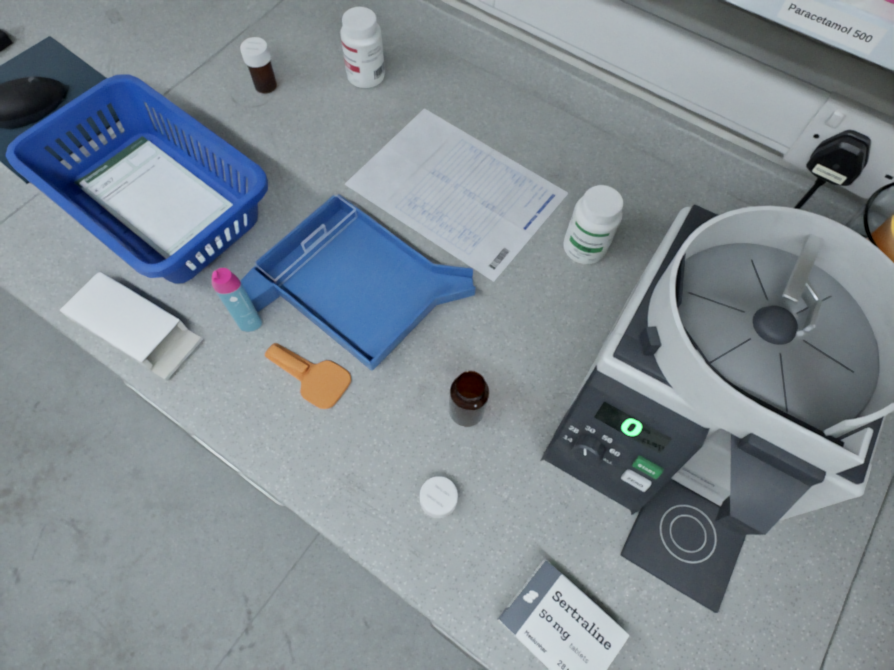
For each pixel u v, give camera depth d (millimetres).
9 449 1566
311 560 1462
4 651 1374
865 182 648
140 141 817
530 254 757
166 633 1392
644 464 545
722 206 794
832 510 630
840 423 431
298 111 852
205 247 748
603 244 714
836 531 621
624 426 533
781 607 589
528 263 752
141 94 773
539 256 756
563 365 693
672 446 520
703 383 452
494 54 859
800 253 511
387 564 599
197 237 670
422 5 871
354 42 808
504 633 575
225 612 1412
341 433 655
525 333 710
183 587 1433
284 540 1481
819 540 617
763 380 480
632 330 513
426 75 887
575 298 731
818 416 474
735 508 483
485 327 713
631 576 598
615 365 509
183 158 808
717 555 602
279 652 1379
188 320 710
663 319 480
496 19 839
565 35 739
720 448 528
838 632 581
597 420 547
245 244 756
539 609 564
